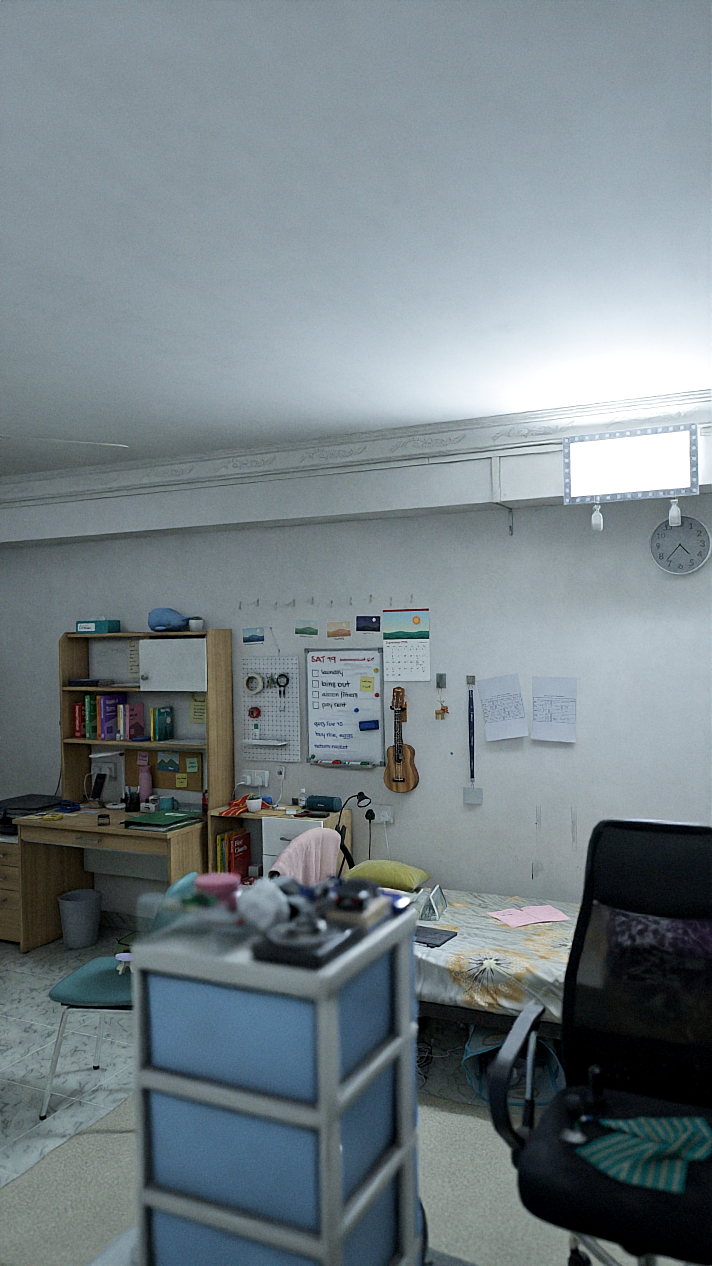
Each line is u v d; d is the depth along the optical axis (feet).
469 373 10.947
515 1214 8.775
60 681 17.312
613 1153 6.721
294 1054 5.086
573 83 5.176
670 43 4.838
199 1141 5.367
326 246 7.287
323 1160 4.967
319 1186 5.044
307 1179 5.058
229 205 6.562
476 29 4.695
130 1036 12.897
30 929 16.491
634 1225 6.156
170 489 16.014
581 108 5.425
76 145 5.726
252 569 16.385
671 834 7.834
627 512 13.564
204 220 6.791
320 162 5.989
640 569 13.492
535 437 13.177
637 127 5.643
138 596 17.493
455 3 4.498
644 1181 6.397
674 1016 7.582
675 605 13.286
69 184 6.215
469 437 13.549
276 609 16.179
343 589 15.605
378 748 15.322
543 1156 6.727
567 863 14.004
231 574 16.578
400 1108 5.897
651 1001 7.691
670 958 7.764
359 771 15.511
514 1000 10.775
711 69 5.070
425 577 14.957
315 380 11.122
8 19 4.552
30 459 15.650
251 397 11.858
